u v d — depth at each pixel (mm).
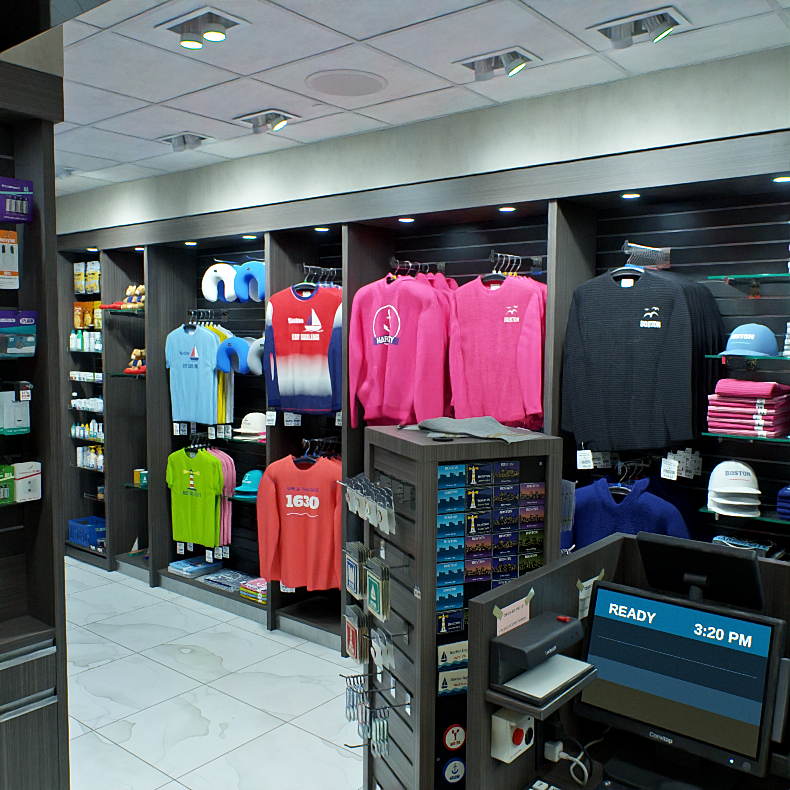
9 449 2434
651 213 3555
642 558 1618
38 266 2339
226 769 3250
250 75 3136
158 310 5452
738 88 2878
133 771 3230
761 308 3284
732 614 1426
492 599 1339
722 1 2419
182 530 5436
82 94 3416
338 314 4364
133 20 2591
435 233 4320
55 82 2275
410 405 3952
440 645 1656
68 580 5696
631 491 3232
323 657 4380
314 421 4948
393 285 3954
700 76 2960
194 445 5750
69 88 3333
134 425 5988
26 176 2355
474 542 1667
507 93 3354
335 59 2958
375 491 1710
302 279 4800
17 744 2325
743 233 3312
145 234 5321
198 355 5248
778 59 2788
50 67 2259
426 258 4368
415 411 3905
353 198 4118
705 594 1581
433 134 3750
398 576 1759
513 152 3482
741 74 2868
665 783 1458
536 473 1719
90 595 5377
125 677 4107
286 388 4503
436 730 1669
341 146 4127
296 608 4813
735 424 3029
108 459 5835
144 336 6013
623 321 3248
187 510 5396
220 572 5522
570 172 3335
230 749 3406
